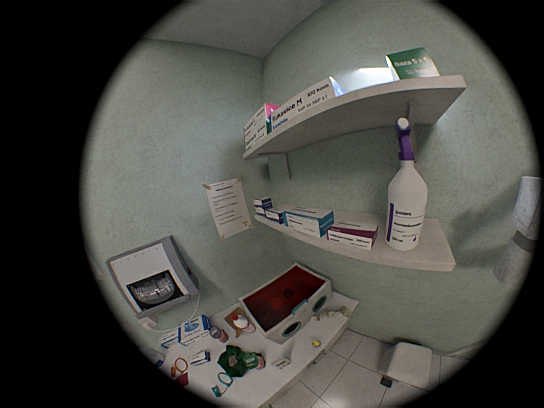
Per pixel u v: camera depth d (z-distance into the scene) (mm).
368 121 237
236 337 202
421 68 51
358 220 346
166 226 252
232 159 540
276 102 535
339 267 528
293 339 273
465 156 113
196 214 394
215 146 455
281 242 802
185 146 323
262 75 561
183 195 340
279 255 784
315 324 368
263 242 694
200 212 412
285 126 258
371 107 162
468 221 123
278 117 285
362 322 505
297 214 342
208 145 423
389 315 344
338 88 185
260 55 455
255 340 233
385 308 364
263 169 693
